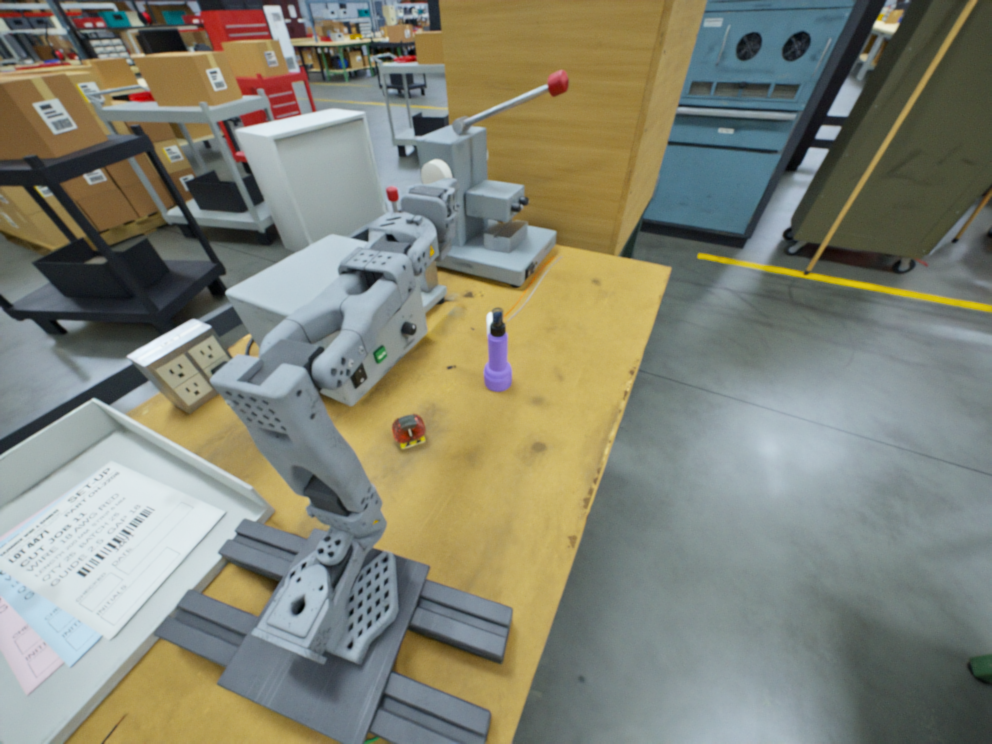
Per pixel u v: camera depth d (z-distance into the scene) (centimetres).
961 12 160.7
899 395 160.0
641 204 118.1
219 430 55.1
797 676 94.5
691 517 124.5
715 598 107.3
